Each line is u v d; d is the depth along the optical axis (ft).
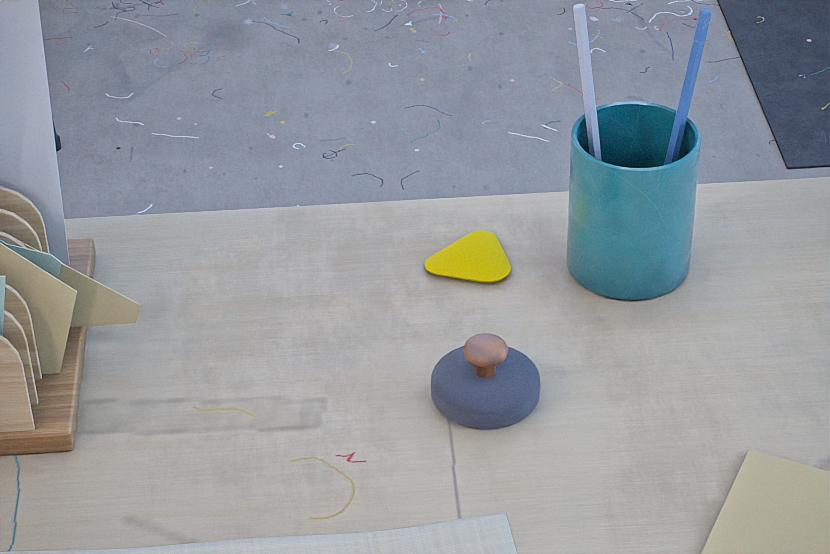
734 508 3.180
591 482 3.252
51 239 3.627
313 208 3.938
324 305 3.670
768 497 3.200
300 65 10.191
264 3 10.761
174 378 3.499
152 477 3.283
